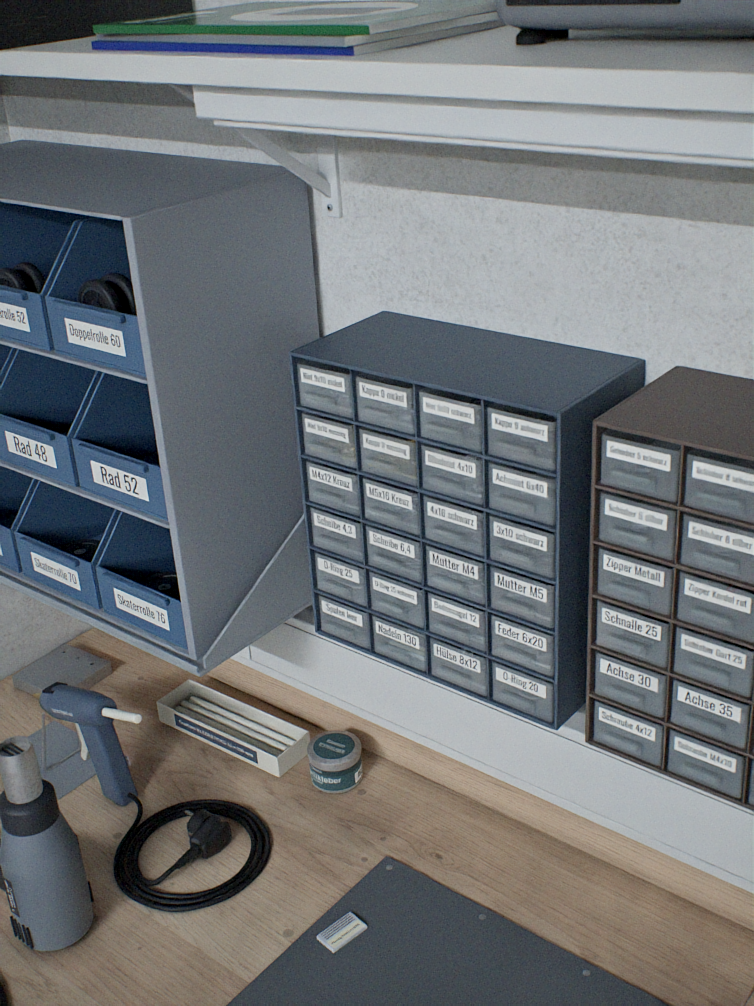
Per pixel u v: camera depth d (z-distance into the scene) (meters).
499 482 1.058
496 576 1.104
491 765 1.332
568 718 1.142
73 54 1.034
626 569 1.005
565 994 1.181
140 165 1.315
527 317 1.154
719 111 0.696
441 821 1.420
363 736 1.541
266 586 1.329
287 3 1.128
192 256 1.153
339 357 1.140
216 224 1.167
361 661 1.408
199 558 1.262
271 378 1.282
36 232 1.379
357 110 0.893
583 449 1.033
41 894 1.227
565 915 1.277
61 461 1.327
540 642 1.101
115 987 1.227
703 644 0.984
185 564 1.247
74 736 1.609
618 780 1.216
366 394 1.121
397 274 1.238
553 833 1.381
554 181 1.079
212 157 1.344
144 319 1.126
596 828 1.332
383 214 1.219
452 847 1.380
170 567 1.460
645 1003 1.166
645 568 0.992
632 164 1.024
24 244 1.370
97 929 1.299
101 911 1.322
